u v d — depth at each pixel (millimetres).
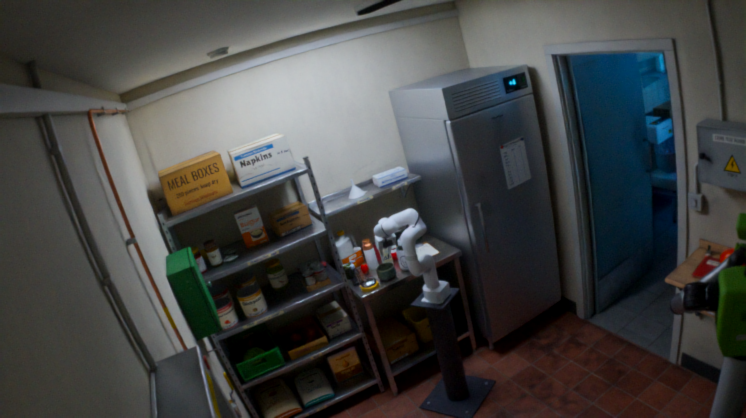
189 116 2812
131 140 2572
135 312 1104
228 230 3056
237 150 2719
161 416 801
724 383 1348
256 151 2675
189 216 2498
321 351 3001
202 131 2866
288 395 3098
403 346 3243
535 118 3015
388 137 3412
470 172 2869
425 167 3231
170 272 2042
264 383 3366
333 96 3184
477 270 3091
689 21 1783
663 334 2869
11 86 571
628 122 3138
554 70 2778
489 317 3175
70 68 1047
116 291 914
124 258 1237
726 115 1791
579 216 3097
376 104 3325
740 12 1500
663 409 2270
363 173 3384
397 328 3366
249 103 2958
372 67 3258
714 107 1842
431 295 2704
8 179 540
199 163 2545
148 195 2542
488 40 3259
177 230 2911
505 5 2941
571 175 3001
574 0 2400
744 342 1239
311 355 2983
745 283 1228
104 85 1784
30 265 533
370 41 3214
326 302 3454
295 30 2539
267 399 3081
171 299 1875
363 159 3364
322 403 3106
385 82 3321
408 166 3464
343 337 3098
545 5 2622
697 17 1730
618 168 3156
